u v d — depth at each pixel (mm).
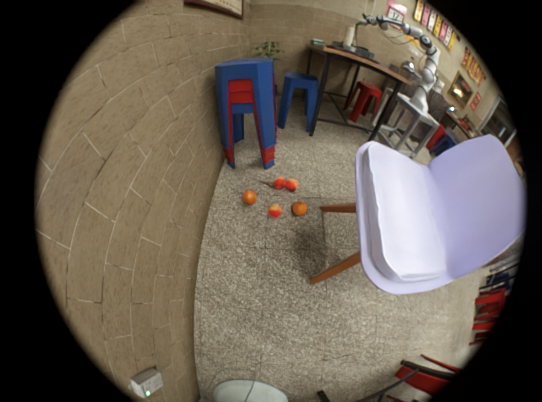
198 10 172
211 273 621
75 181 80
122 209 222
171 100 334
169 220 432
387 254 228
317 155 1050
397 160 355
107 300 117
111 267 162
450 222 274
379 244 248
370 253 270
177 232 481
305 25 756
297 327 518
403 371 244
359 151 428
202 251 670
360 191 361
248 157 1002
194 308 519
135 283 230
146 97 224
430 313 458
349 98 1352
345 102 1518
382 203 288
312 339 485
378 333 468
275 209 740
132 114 199
